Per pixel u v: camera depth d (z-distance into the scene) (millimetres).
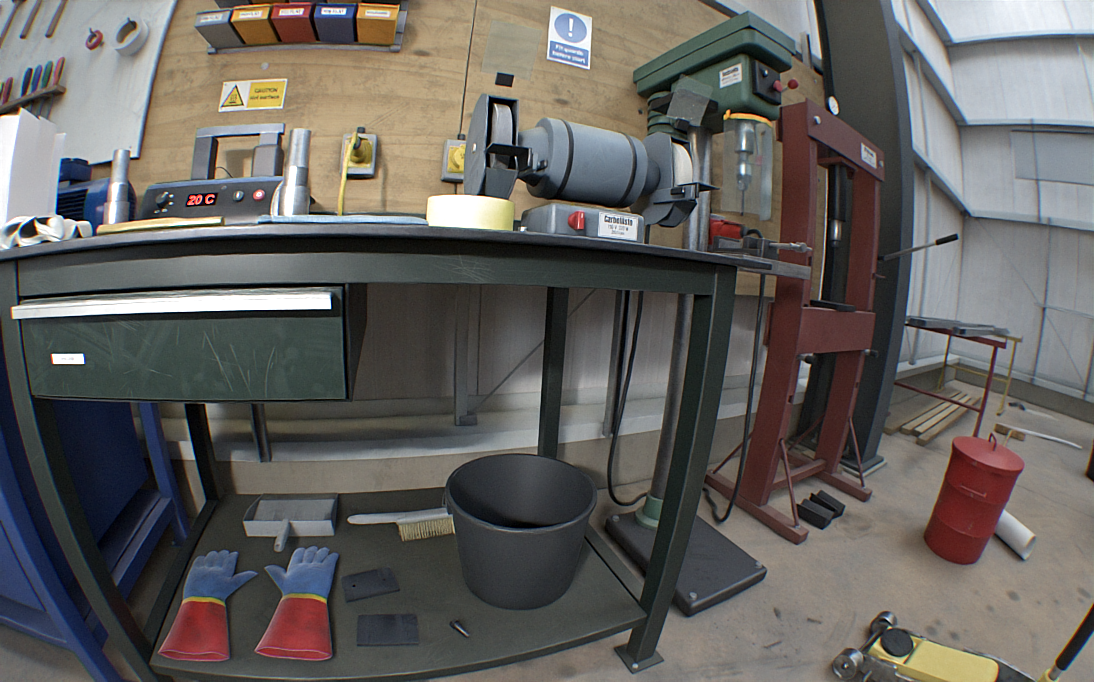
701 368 643
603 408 1678
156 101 705
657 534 737
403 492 1161
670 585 732
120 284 308
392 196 1056
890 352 1573
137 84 639
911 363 2960
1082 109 1425
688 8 1266
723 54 857
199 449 878
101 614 310
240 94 816
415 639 632
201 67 742
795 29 1829
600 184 623
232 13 629
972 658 409
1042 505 979
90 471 524
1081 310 2008
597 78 1200
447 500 761
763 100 855
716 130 1072
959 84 3105
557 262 511
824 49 1661
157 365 341
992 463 815
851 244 1499
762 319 2057
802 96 1579
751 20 746
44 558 277
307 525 874
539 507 978
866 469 1634
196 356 361
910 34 2177
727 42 826
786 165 1238
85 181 532
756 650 773
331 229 366
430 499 1143
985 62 2590
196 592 551
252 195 639
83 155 606
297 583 677
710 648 803
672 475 706
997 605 609
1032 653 363
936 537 984
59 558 341
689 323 1165
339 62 909
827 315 1287
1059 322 2327
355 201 1021
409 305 1383
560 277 517
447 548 934
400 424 1367
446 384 1486
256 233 337
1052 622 401
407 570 834
